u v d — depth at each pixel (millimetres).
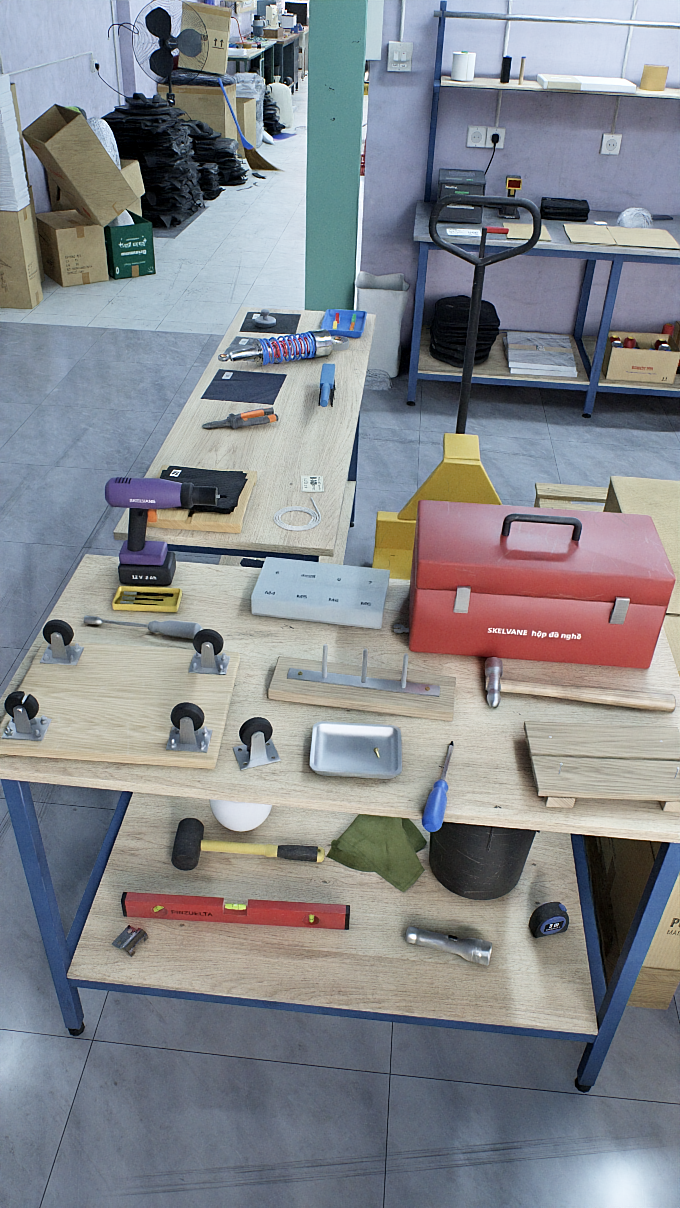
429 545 1536
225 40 8625
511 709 1494
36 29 6333
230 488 1985
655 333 4855
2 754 1375
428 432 4220
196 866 1928
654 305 4772
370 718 1466
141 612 1677
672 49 4109
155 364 4798
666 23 3941
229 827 1975
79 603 1694
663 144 4335
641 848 1789
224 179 8404
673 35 4077
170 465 2102
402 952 1777
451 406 4471
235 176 8531
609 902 1983
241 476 2030
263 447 2244
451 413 4403
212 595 1728
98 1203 1595
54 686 1477
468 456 3058
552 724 1420
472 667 1578
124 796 2097
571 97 4260
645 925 1469
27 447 3972
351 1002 1689
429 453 4044
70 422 4191
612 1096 1776
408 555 3199
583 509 3394
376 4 4105
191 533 1907
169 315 5442
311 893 1883
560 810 1320
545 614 1537
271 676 1542
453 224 4169
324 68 4203
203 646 1497
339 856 1960
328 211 4567
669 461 4059
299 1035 1860
